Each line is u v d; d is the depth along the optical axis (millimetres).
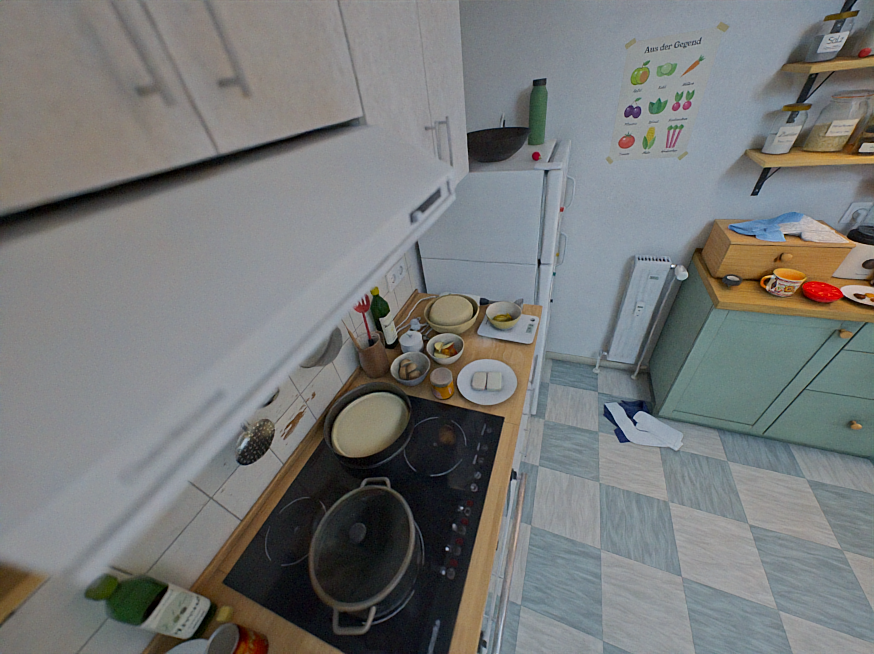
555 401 2046
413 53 677
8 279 194
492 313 1287
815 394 1402
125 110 266
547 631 1232
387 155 490
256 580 702
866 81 1099
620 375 2150
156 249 242
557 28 1271
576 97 1381
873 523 1383
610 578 1333
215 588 703
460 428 939
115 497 163
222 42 301
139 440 170
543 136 1404
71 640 521
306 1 415
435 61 777
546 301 1407
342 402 1014
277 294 254
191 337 209
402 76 649
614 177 1516
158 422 177
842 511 1427
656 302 1726
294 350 273
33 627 478
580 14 1226
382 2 560
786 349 1330
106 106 255
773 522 1422
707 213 1480
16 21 212
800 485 1524
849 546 1332
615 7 1185
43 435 155
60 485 146
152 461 177
